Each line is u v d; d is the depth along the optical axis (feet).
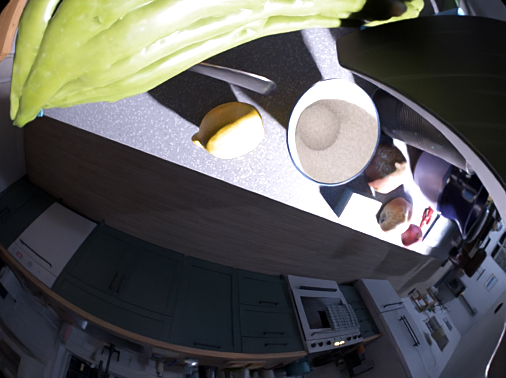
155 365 2.886
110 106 0.736
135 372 2.559
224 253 5.350
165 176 4.044
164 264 4.334
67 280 2.317
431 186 0.891
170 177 4.072
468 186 0.602
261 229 5.051
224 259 5.474
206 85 0.779
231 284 4.808
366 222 1.170
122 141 0.839
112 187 3.974
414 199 1.283
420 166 1.018
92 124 0.755
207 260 5.435
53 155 3.194
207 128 0.690
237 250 5.340
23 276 1.482
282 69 0.776
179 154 0.923
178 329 3.009
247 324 3.858
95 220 4.361
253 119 0.693
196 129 0.874
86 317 1.997
